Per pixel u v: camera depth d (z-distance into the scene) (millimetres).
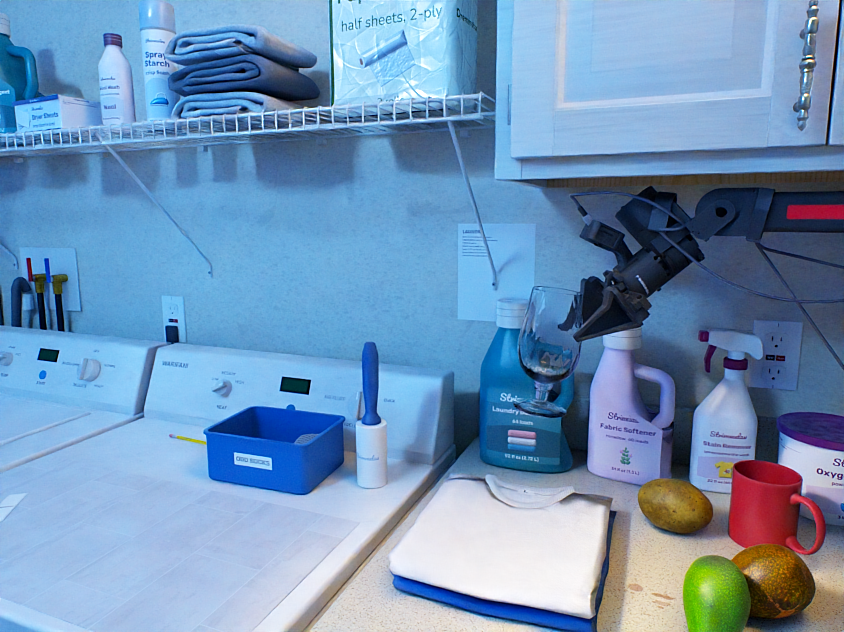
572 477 1005
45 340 1454
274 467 938
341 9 988
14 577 722
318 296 1316
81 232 1568
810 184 937
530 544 746
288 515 868
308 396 1154
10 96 1325
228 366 1239
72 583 710
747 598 599
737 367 919
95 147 1505
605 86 734
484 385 1039
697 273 1017
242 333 1412
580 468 1040
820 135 653
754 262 982
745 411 921
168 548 784
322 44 1223
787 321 974
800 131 659
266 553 771
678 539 812
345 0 983
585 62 737
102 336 1447
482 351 1187
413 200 1196
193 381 1263
